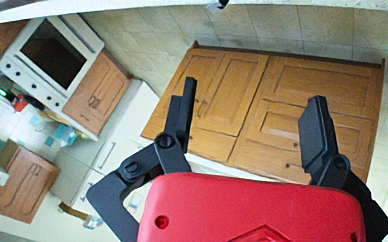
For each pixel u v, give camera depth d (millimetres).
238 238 99
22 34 2086
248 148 1424
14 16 804
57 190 2889
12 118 2729
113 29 2573
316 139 149
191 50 2033
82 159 2986
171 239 99
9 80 2143
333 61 1581
